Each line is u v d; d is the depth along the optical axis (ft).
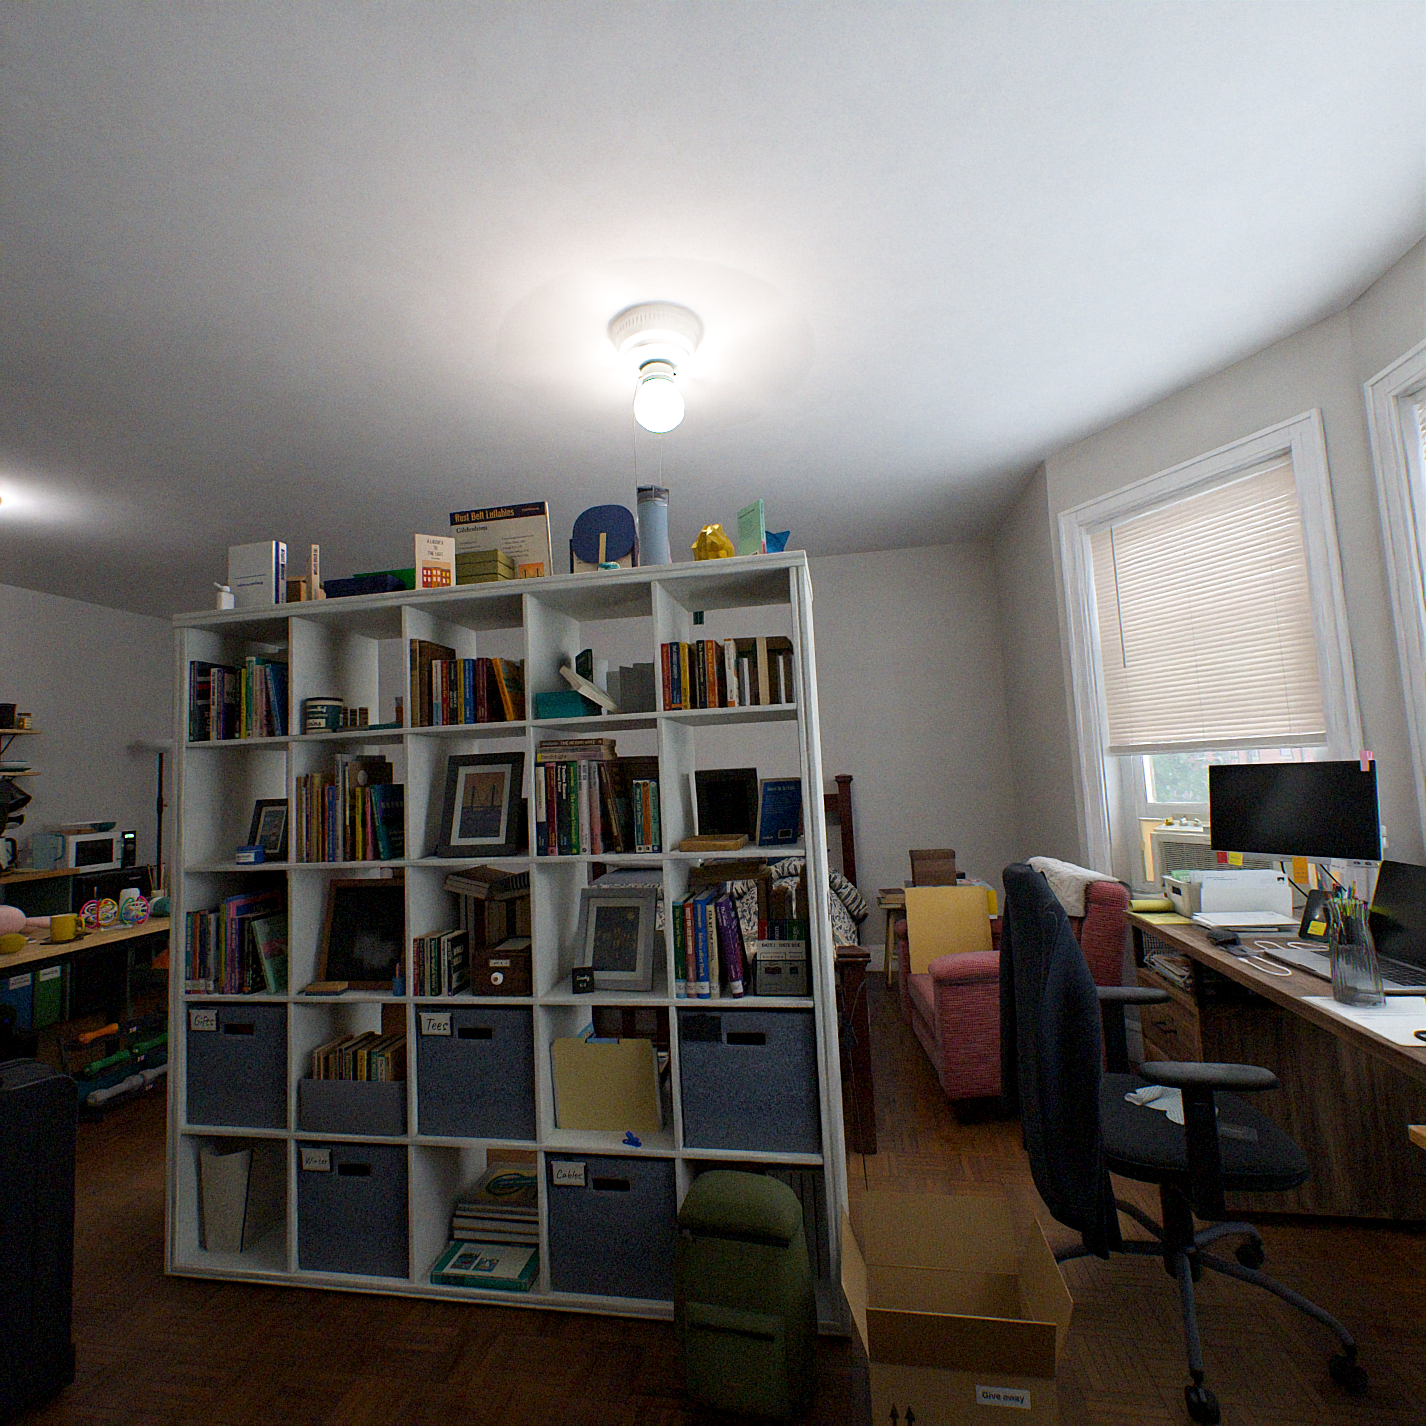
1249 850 7.534
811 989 5.914
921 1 4.492
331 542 13.664
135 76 4.723
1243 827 7.612
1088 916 8.728
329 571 15.441
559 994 6.111
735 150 5.501
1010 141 5.538
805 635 5.834
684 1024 5.812
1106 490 10.449
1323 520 7.978
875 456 11.029
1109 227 6.488
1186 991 7.188
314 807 6.579
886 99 5.140
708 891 6.316
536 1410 4.918
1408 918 5.702
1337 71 5.091
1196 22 4.702
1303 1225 6.443
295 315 7.151
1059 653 11.281
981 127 5.404
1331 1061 6.468
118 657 17.565
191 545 13.466
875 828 15.414
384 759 7.184
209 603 17.510
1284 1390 4.797
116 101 4.885
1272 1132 5.321
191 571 14.996
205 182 5.560
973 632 15.352
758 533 6.286
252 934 6.616
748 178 5.765
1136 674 10.185
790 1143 5.622
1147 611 10.029
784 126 5.316
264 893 7.088
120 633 17.652
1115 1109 5.760
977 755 15.147
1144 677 10.084
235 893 7.305
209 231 6.042
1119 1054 6.487
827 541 15.023
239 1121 6.513
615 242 6.384
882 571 15.802
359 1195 6.237
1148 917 7.720
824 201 6.036
